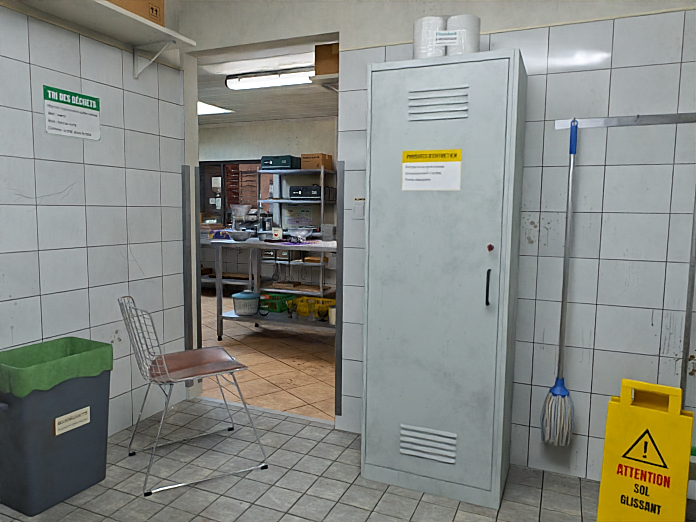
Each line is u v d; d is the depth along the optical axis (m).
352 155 2.626
